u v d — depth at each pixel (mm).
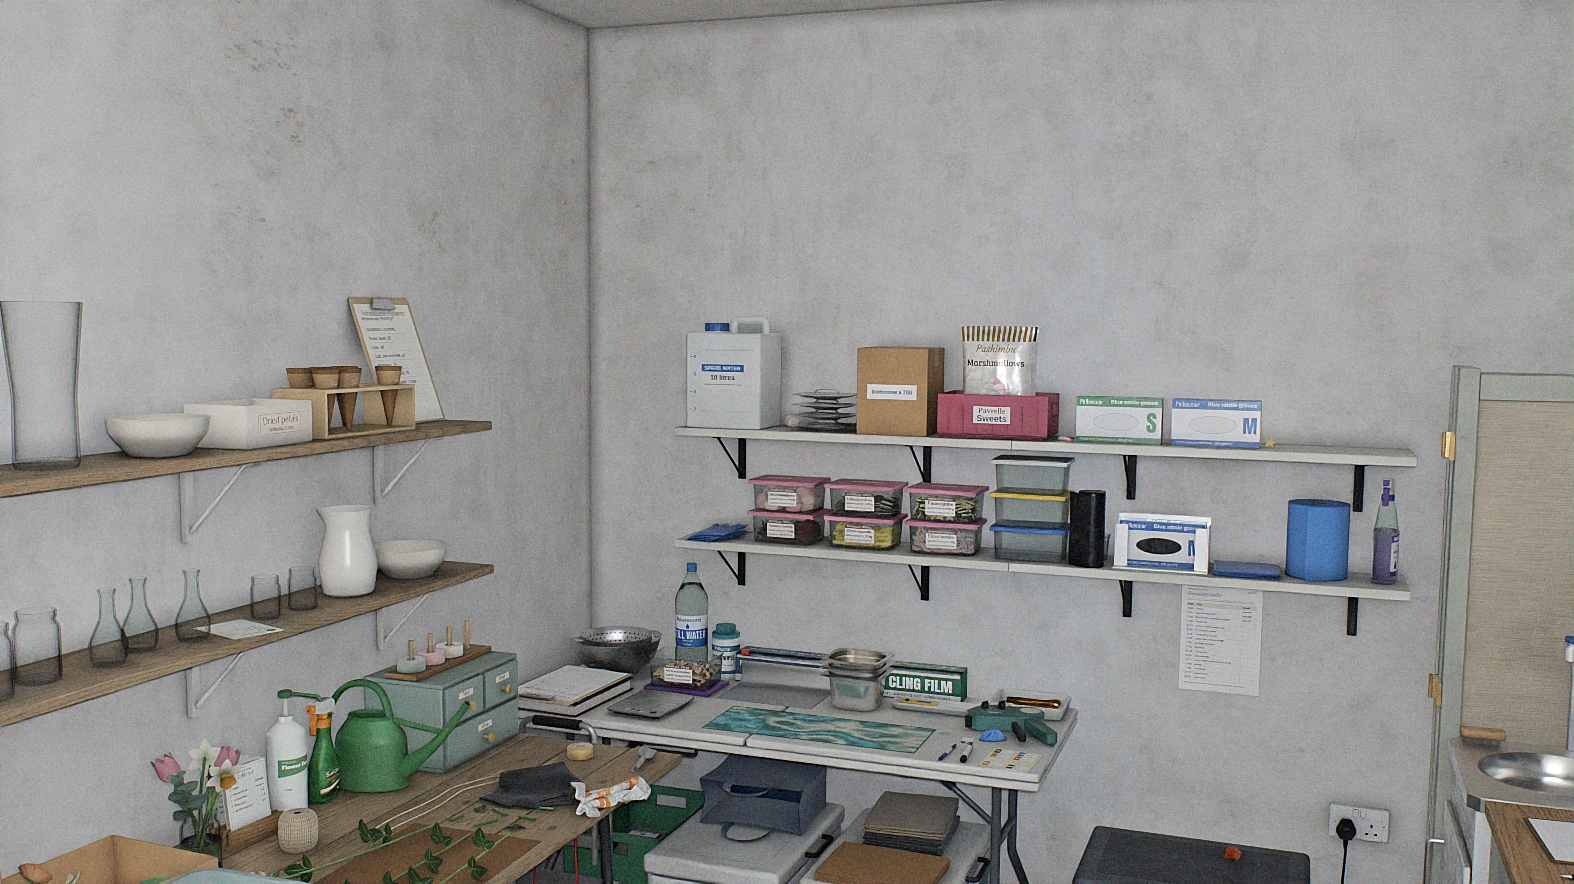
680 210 4220
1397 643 3620
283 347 3054
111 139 2594
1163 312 3752
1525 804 2799
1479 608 3297
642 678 4149
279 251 3030
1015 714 3655
